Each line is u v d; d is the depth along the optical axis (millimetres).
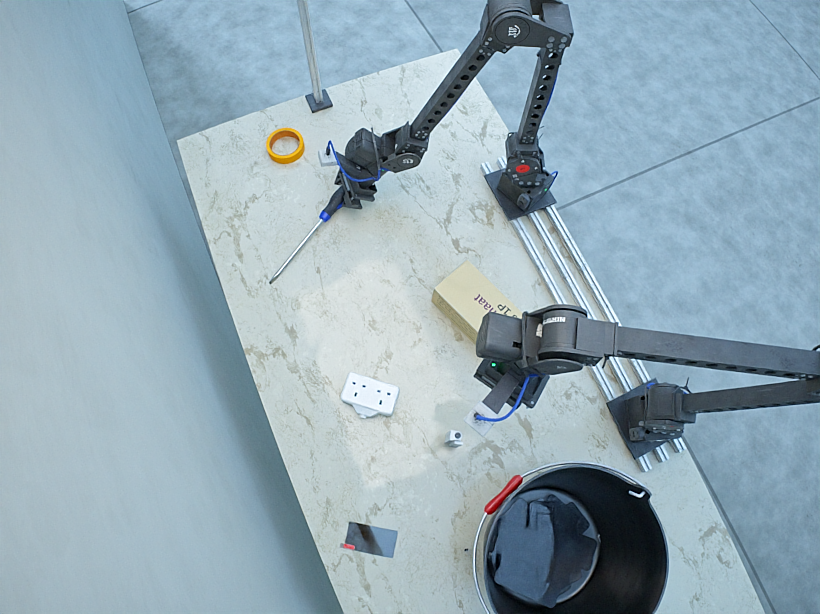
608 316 1188
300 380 1134
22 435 420
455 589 1011
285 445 1089
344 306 1192
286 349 1155
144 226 1194
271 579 940
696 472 1100
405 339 1173
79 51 1176
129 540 521
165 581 553
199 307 1436
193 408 975
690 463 1106
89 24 1408
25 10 848
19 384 449
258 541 981
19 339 480
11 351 457
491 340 689
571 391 1149
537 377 814
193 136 1324
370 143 1091
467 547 1038
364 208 1273
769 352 606
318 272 1215
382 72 1411
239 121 1343
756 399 782
